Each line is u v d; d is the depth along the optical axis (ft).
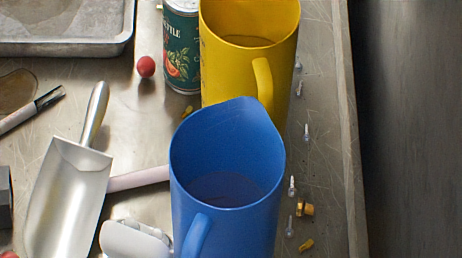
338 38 3.842
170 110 3.710
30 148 3.557
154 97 3.751
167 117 3.685
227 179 3.166
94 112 3.522
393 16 3.157
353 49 4.135
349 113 3.493
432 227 2.466
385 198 3.200
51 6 4.049
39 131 3.613
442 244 2.345
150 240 3.127
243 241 2.834
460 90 2.216
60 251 3.254
